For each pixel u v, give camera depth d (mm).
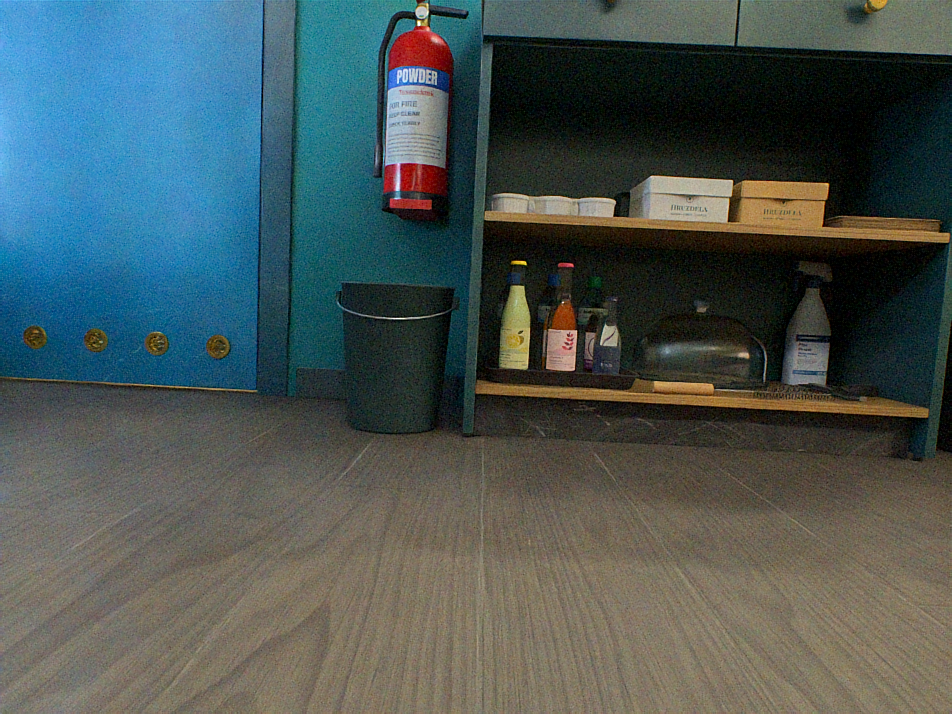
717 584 588
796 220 1157
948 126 1123
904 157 1239
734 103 1333
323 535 659
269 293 1504
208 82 1477
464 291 1506
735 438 1190
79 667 412
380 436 1144
